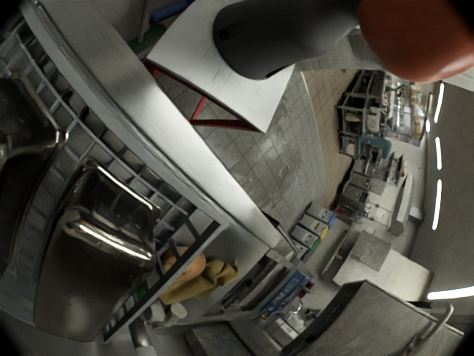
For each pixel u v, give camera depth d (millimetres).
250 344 532
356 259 1876
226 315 661
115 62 131
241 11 188
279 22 166
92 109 91
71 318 75
